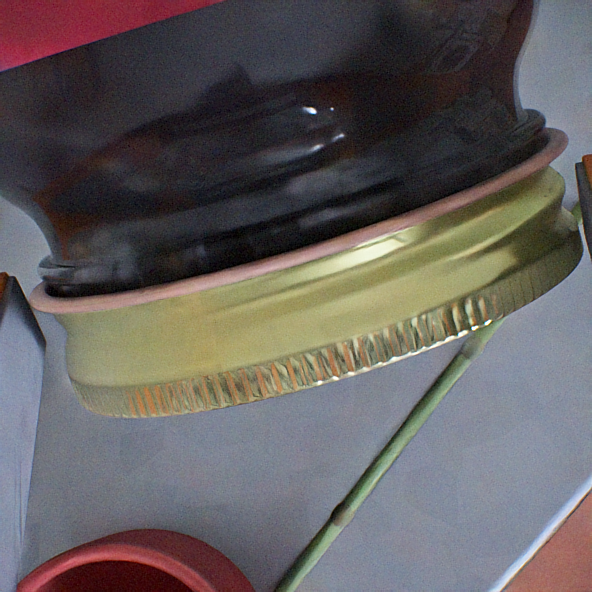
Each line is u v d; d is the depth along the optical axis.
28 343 0.198
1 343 0.187
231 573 0.453
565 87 0.509
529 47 0.511
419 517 0.500
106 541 0.426
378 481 0.496
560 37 0.510
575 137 0.507
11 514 0.180
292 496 0.503
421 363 0.504
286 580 0.495
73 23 0.162
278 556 0.502
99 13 0.160
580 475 0.497
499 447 0.500
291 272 0.168
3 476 0.179
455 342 0.504
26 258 0.516
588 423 0.499
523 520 0.497
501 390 0.502
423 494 0.500
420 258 0.171
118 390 0.182
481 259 0.174
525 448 0.499
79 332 0.188
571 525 1.352
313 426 0.505
